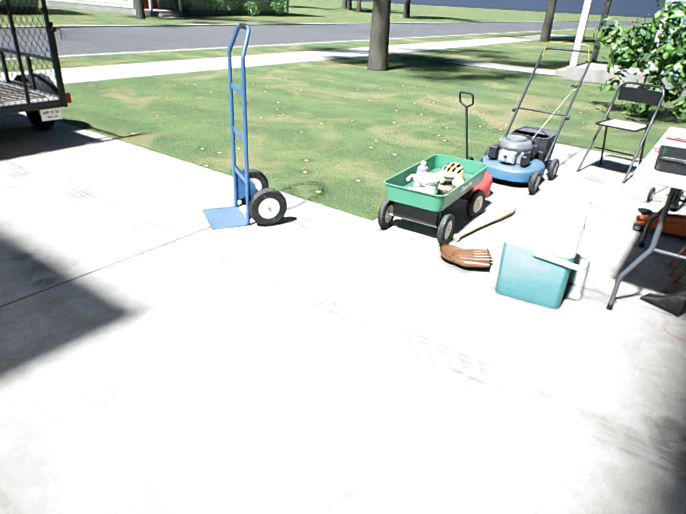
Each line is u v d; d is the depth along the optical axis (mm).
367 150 5113
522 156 4208
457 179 3409
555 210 2765
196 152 4764
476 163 3682
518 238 2526
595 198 4137
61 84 4496
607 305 2603
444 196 3009
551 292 2553
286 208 3334
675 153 2396
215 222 3340
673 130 3026
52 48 4324
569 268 2477
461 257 2980
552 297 2560
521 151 4257
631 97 4707
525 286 2606
